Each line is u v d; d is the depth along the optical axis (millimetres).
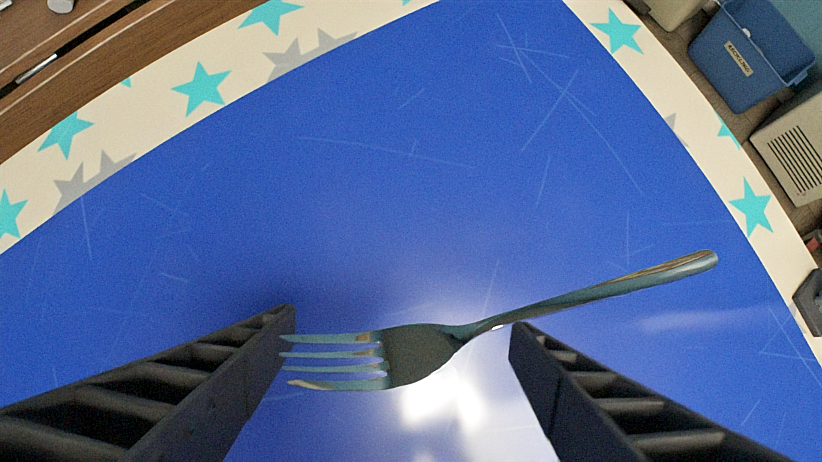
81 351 340
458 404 358
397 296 379
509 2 476
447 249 394
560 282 393
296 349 360
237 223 385
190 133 404
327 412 349
